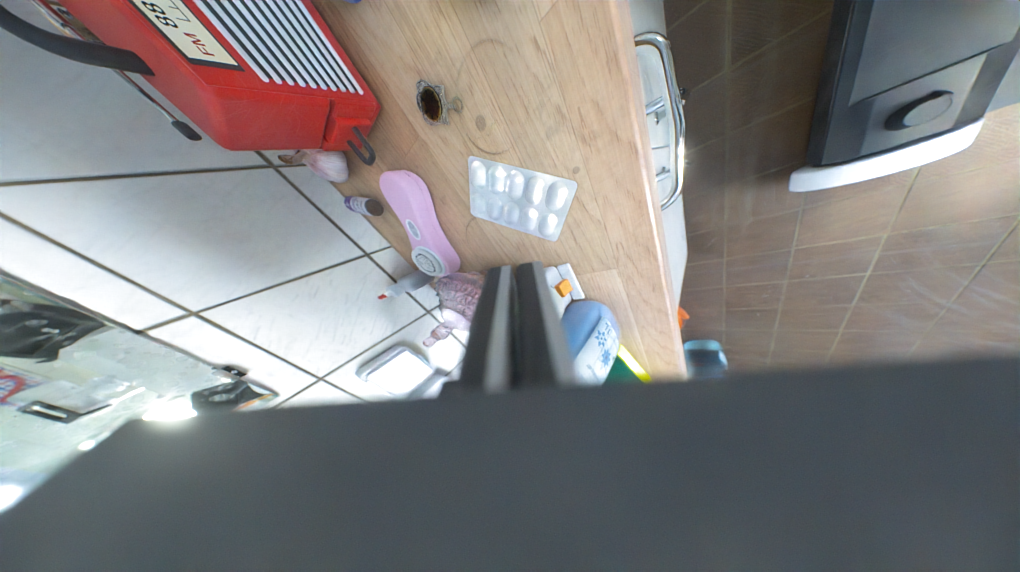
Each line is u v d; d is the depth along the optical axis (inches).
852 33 12.92
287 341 10.90
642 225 6.33
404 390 13.20
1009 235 18.88
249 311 10.04
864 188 20.51
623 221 6.49
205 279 9.18
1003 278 20.72
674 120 6.92
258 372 10.17
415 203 8.78
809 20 16.08
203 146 9.20
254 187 10.21
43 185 6.98
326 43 5.99
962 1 11.02
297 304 11.20
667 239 15.78
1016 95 12.34
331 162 9.31
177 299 8.69
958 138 13.84
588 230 7.21
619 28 4.01
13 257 6.66
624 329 10.03
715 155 23.31
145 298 8.19
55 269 7.08
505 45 4.84
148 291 8.26
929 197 19.29
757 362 40.54
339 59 6.19
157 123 8.44
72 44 4.29
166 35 4.25
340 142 7.80
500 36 4.77
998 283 21.07
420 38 5.44
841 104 14.66
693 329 41.61
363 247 13.38
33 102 6.90
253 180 10.19
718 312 36.63
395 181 8.21
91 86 7.55
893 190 19.87
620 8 4.00
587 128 5.26
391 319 14.45
